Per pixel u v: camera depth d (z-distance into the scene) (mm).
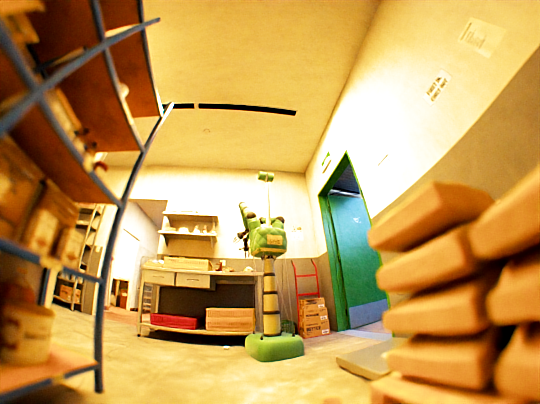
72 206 595
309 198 3597
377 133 1650
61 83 457
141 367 741
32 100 202
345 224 2923
